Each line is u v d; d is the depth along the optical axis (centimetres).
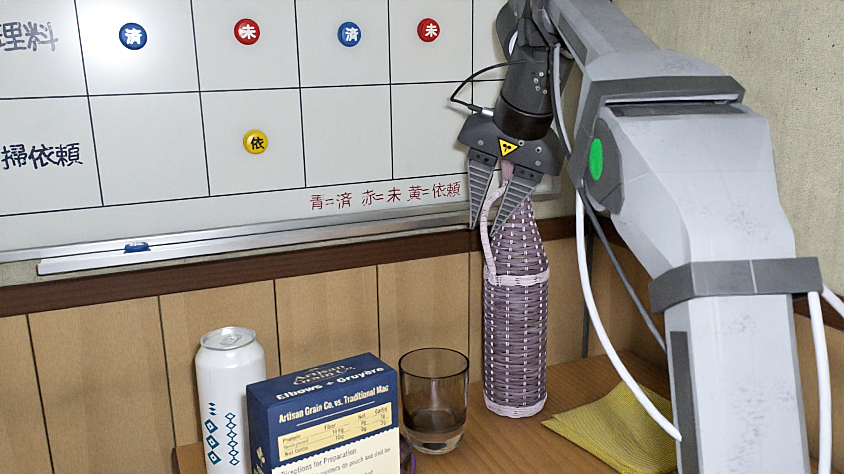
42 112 77.8
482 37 96.1
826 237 75.6
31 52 76.1
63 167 79.9
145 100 81.6
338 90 90.1
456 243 103.2
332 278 97.4
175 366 91.7
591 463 78.4
